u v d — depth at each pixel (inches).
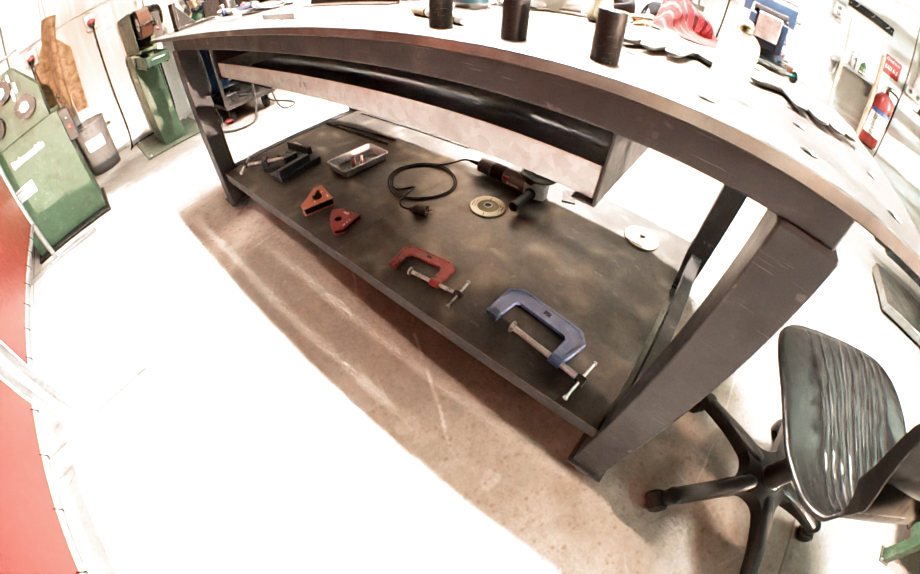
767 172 9.88
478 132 20.96
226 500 30.47
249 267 50.85
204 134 47.64
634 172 71.08
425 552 28.96
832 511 13.70
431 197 47.69
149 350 40.98
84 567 15.46
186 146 81.20
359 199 47.83
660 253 42.47
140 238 56.24
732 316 13.88
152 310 45.33
